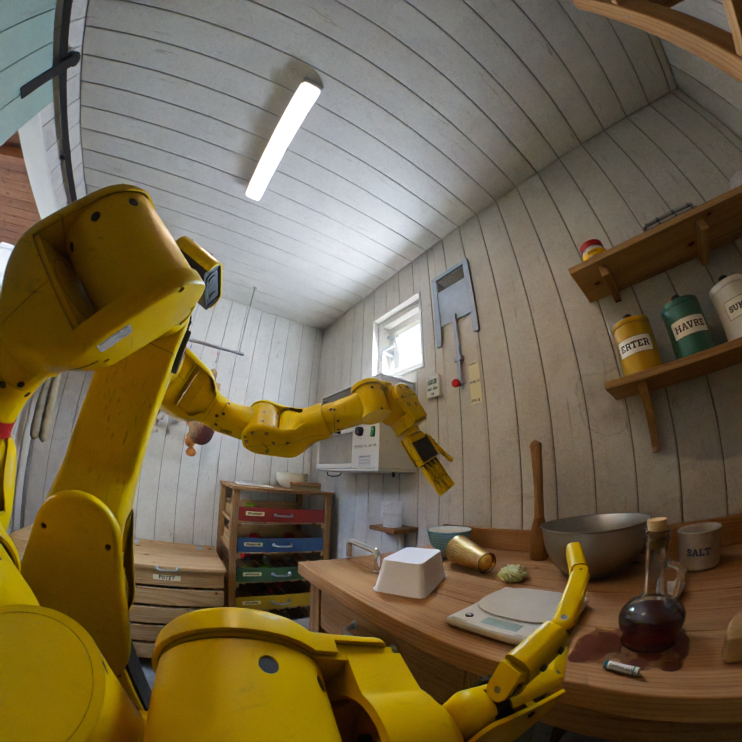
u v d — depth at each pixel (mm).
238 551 1238
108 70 501
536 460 729
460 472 1052
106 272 181
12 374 141
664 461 500
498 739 70
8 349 131
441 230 1409
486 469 963
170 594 939
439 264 1443
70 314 158
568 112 709
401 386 768
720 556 263
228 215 1320
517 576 492
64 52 299
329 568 654
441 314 1340
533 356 918
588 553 406
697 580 236
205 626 80
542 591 380
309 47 611
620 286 666
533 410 874
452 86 725
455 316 1255
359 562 726
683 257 495
